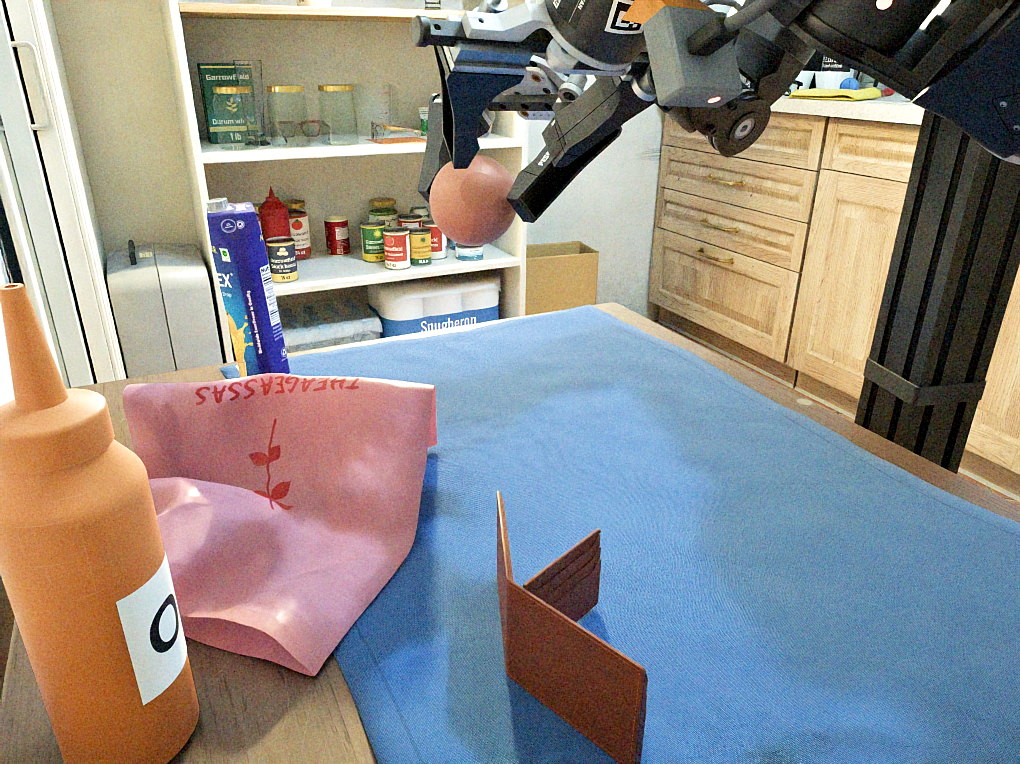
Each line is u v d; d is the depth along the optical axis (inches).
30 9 51.39
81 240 57.78
